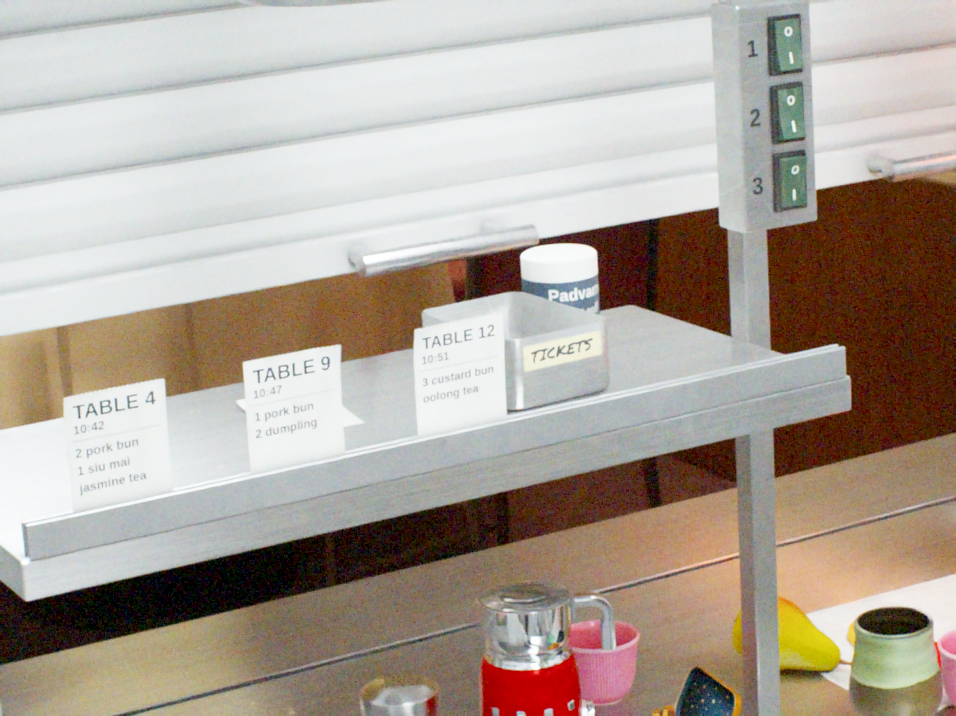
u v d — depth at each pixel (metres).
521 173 2.371
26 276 2.142
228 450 1.906
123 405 1.695
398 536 5.190
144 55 2.172
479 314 2.086
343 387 2.063
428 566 2.705
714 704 2.179
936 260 4.637
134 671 2.454
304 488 1.772
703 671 2.210
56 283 2.156
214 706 2.365
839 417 5.006
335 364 1.769
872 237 4.800
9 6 2.111
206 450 1.910
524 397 1.956
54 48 2.132
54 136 2.137
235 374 4.327
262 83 2.230
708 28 2.450
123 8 2.166
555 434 1.868
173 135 2.191
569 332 1.967
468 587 2.633
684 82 2.453
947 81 2.597
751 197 2.049
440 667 2.428
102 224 2.166
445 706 2.332
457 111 2.332
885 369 4.840
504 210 2.343
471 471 1.841
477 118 2.336
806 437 5.123
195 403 2.044
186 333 4.279
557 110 2.376
